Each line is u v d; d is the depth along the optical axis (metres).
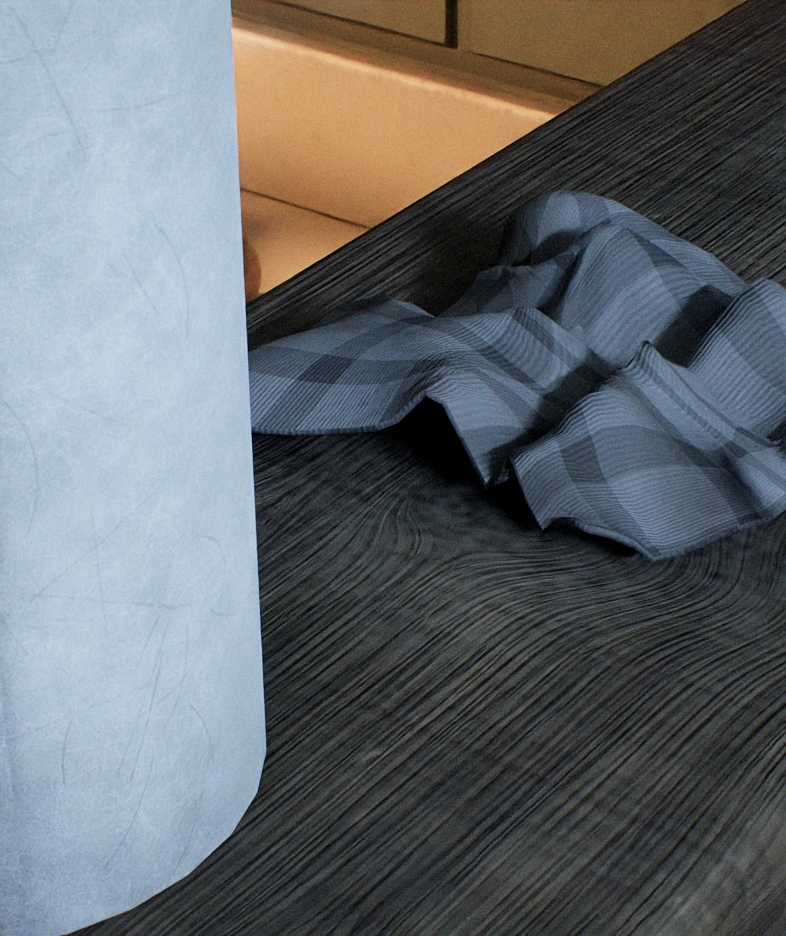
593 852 0.426
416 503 0.518
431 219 0.626
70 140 0.350
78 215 0.355
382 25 1.357
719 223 0.622
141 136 0.358
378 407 0.519
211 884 0.421
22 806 0.395
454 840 0.429
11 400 0.362
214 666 0.411
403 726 0.456
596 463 0.496
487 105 1.311
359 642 0.477
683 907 0.416
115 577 0.385
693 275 0.554
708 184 0.640
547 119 1.293
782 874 0.437
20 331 0.358
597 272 0.549
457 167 1.339
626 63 1.276
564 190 0.578
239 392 0.403
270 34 1.388
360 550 0.504
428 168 1.351
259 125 1.410
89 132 0.351
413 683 0.466
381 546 0.505
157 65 0.357
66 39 0.343
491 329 0.521
